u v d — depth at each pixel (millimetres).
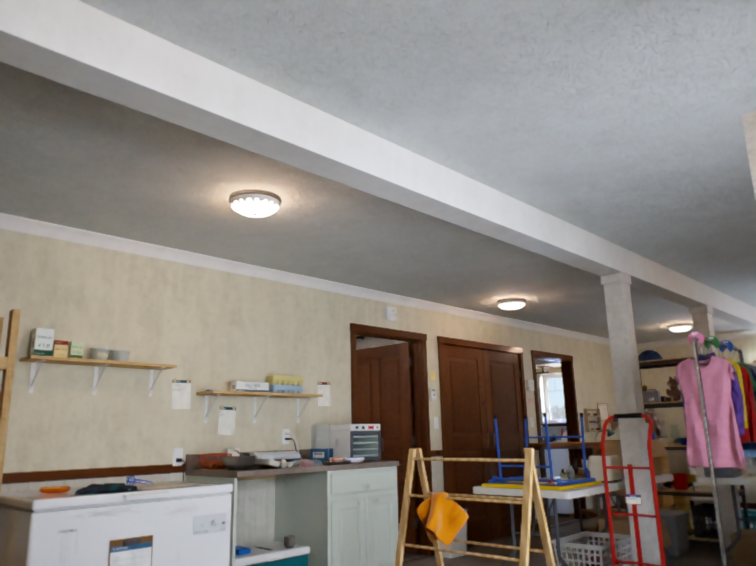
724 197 3728
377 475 4728
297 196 3560
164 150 2956
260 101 2394
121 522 3207
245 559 3946
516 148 3020
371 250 4636
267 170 3204
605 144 2999
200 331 4581
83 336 3979
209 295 4689
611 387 9320
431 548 2939
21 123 2675
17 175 3195
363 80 2410
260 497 4694
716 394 3562
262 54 2232
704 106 2665
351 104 2583
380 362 6637
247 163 3117
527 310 7079
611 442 5190
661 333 9030
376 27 2098
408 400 6288
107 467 3941
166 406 4292
